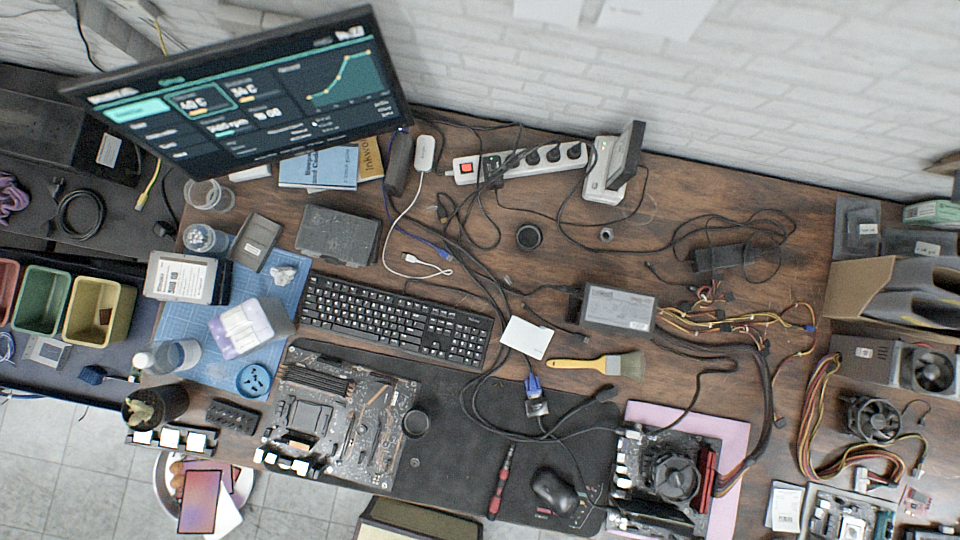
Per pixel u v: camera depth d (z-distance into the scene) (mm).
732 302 957
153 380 944
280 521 1836
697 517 914
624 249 963
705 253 933
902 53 551
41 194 1089
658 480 873
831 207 970
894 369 800
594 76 745
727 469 924
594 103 837
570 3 581
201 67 621
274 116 749
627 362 934
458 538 1674
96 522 1834
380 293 939
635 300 806
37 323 1192
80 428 1858
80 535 1831
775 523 919
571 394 941
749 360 949
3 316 1204
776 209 969
